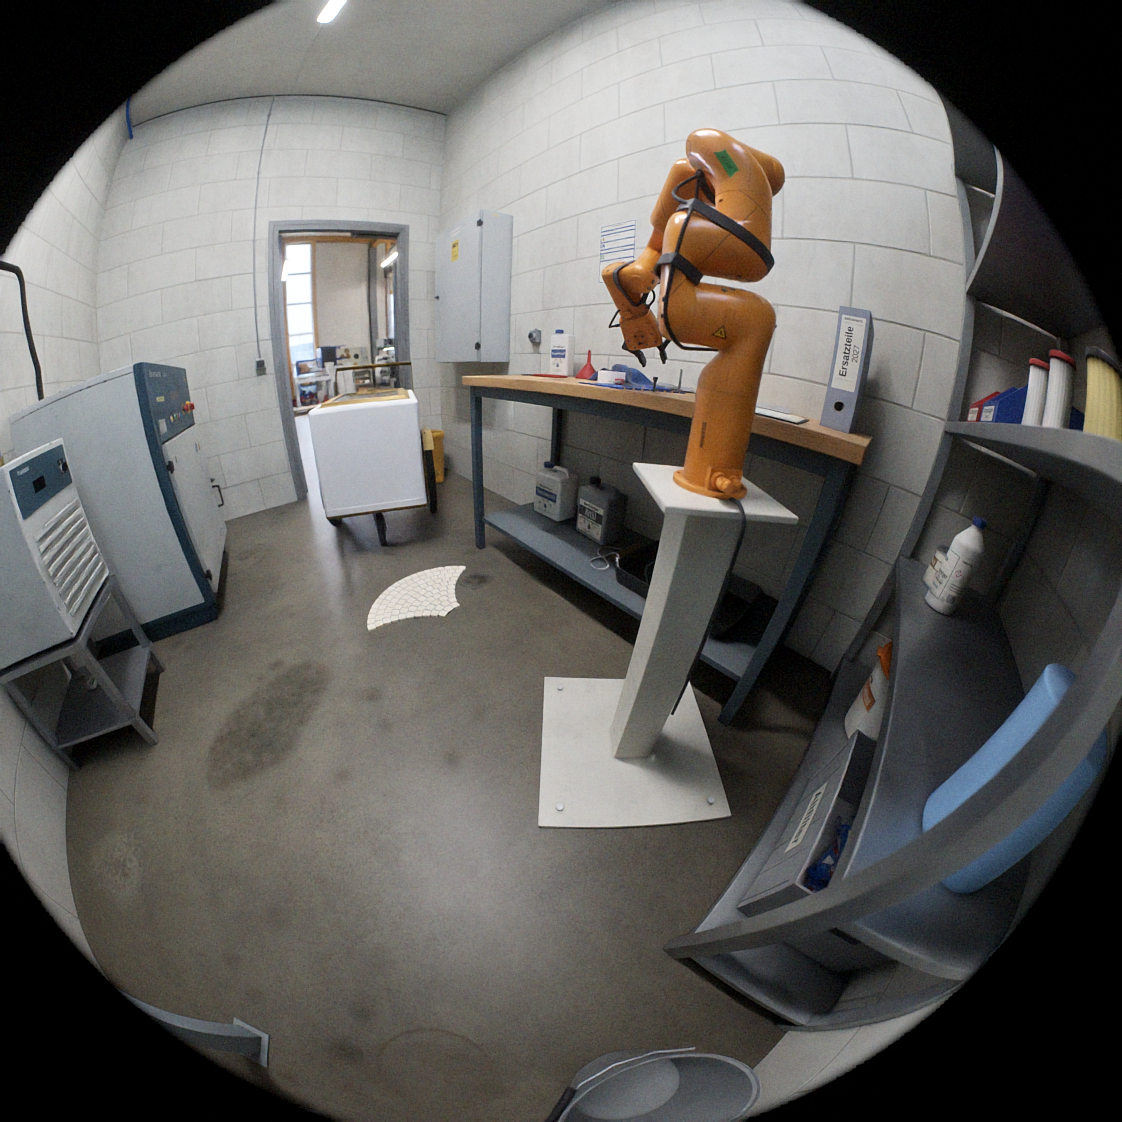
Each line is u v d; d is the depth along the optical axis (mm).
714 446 480
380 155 1612
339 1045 194
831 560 1046
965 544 481
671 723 970
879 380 753
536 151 1311
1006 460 490
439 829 691
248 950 321
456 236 1730
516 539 1623
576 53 793
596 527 1568
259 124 942
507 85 1168
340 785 752
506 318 1936
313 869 545
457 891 564
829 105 365
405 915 499
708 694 1075
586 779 820
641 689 725
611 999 357
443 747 898
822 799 487
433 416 2968
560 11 541
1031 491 428
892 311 637
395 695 1043
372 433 1514
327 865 562
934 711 338
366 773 797
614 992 370
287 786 715
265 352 1895
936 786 238
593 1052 250
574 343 1570
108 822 397
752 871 494
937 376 602
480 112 1418
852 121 355
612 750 897
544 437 2061
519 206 1566
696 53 502
